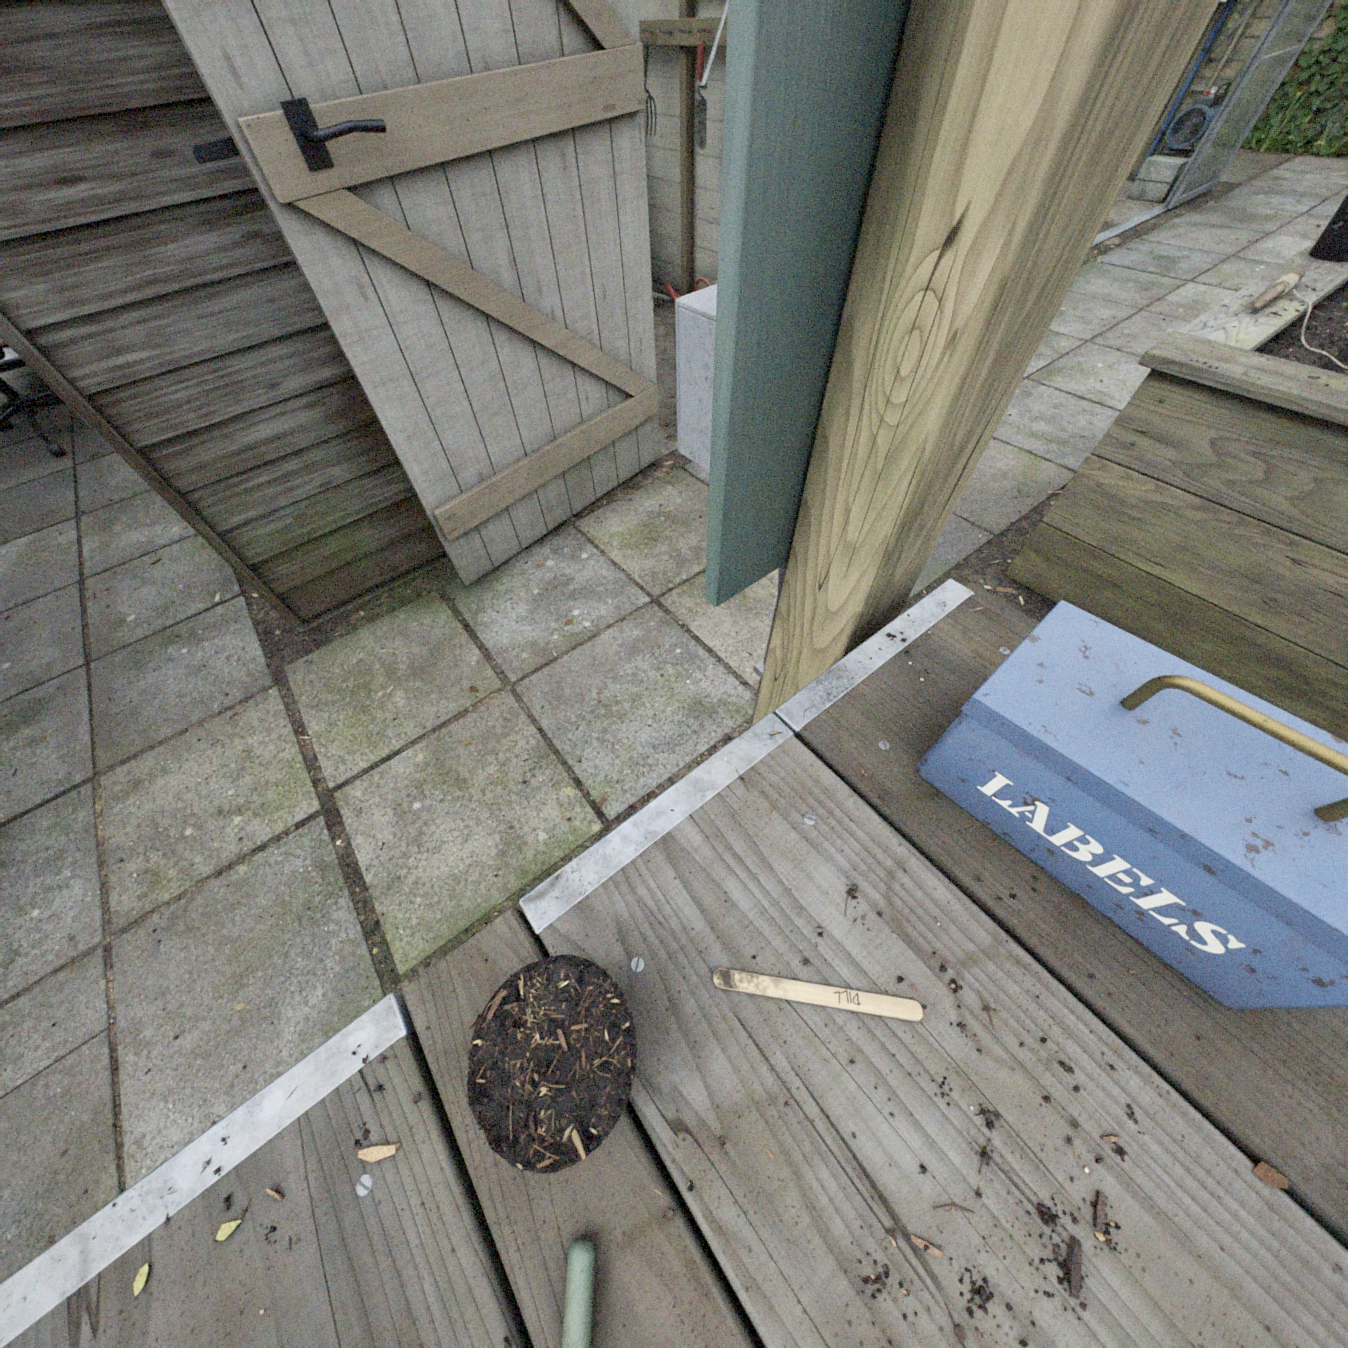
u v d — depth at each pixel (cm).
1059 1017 26.8
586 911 31.3
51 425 252.8
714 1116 25.3
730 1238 22.9
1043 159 20.4
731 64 20.0
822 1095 25.5
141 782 129.6
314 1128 26.1
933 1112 24.9
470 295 114.6
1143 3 17.6
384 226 96.9
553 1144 20.1
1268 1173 22.9
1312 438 92.1
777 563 46.7
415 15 86.4
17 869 118.2
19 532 199.4
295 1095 26.9
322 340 117.1
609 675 140.0
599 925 30.8
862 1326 21.2
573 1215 23.6
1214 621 117.4
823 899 30.8
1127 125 21.5
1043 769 26.6
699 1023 27.6
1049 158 20.4
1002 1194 23.1
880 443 32.8
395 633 154.4
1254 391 93.2
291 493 132.6
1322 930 20.4
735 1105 25.5
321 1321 22.2
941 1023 26.9
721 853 32.8
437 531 143.3
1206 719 25.5
